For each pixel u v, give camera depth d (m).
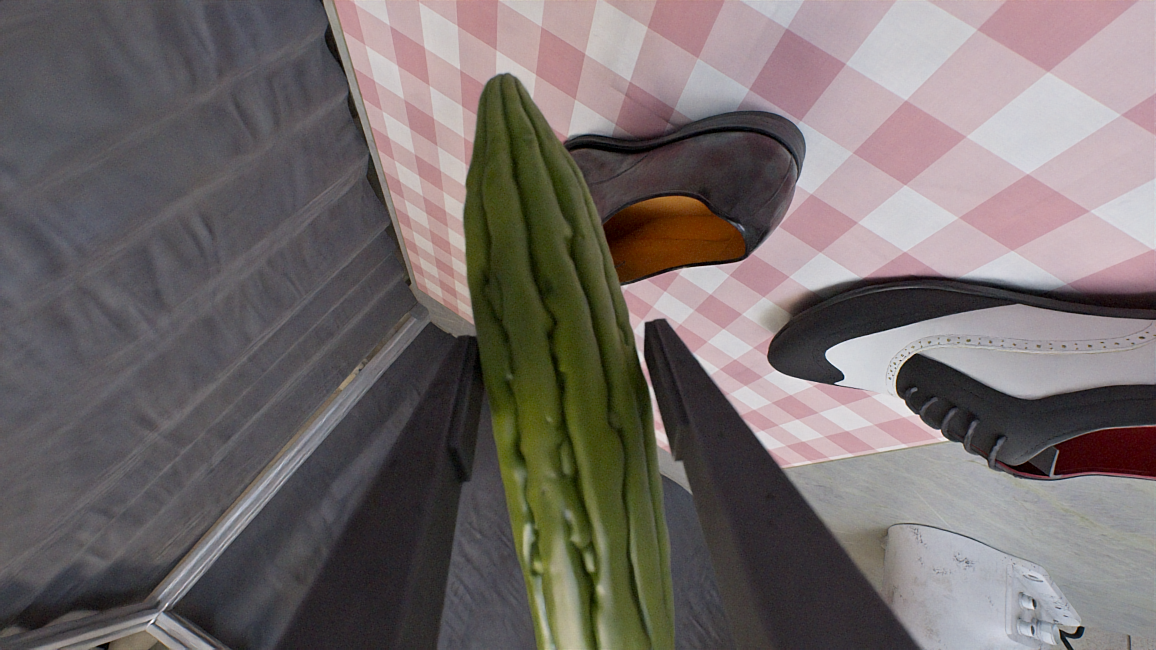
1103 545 0.423
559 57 0.322
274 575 0.787
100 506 0.533
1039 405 0.238
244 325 0.567
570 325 0.084
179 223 0.421
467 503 0.892
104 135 0.324
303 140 0.489
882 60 0.226
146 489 0.592
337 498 0.854
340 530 0.831
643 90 0.307
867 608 0.052
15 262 0.325
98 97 0.315
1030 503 0.431
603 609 0.090
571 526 0.087
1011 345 0.256
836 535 0.751
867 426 0.470
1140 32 0.177
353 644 0.051
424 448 0.075
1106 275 0.248
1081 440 0.261
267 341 0.639
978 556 0.527
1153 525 0.372
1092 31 0.183
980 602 0.506
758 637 0.053
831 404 0.473
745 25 0.246
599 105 0.336
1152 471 0.236
